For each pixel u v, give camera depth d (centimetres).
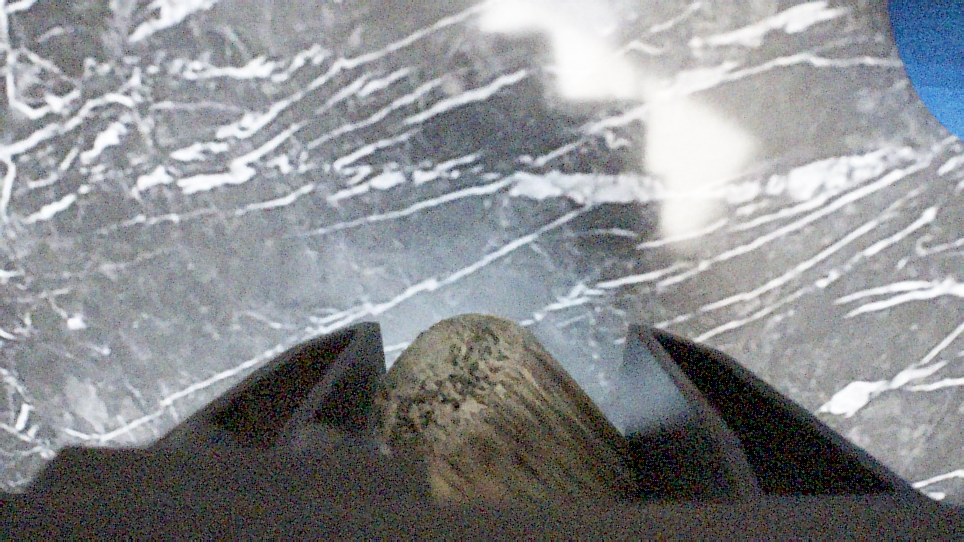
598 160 13.5
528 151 13.5
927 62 11.4
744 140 13.1
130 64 13.2
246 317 15.6
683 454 6.6
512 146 13.5
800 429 7.1
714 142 13.2
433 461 7.5
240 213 14.5
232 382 16.4
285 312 15.5
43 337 16.3
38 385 16.9
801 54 12.3
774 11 12.1
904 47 11.9
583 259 14.4
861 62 12.3
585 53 12.6
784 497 6.1
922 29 11.1
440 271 14.8
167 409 17.0
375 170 13.9
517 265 14.6
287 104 13.4
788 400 7.3
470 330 8.4
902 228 13.6
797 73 12.5
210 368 16.3
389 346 15.7
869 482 6.5
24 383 16.9
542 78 12.9
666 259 14.3
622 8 12.2
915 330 14.6
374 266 14.8
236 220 14.6
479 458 7.4
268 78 13.2
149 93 13.5
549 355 8.8
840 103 12.7
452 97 13.1
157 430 17.3
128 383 16.7
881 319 14.6
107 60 13.2
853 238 13.8
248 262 15.0
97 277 15.4
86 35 13.0
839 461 6.7
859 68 12.4
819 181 13.4
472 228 14.3
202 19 12.8
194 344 16.0
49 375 16.8
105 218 14.7
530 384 7.8
